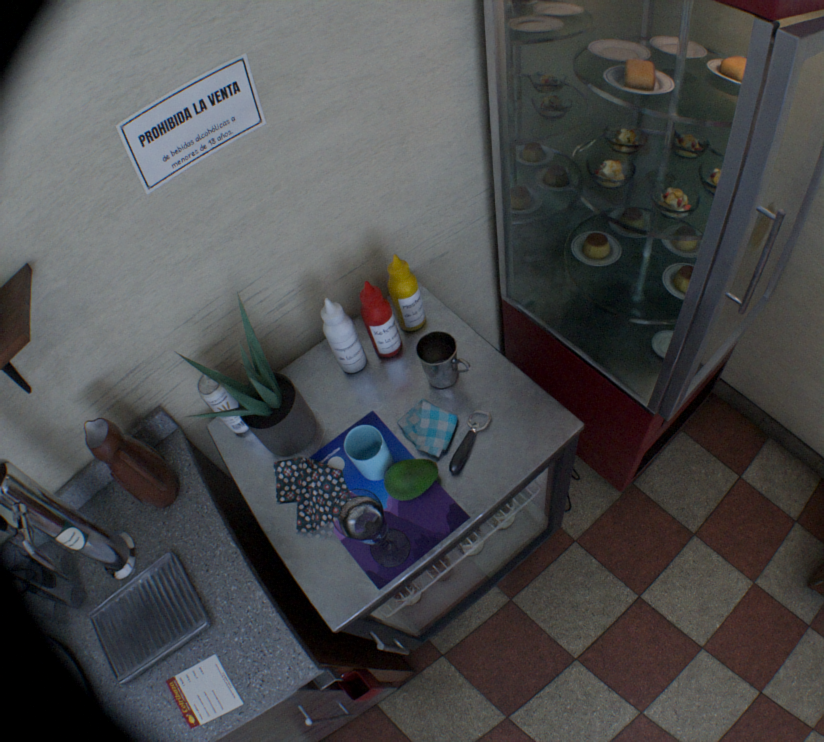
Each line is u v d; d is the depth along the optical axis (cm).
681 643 136.9
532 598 150.8
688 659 132.9
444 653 138.4
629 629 141.9
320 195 93.0
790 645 130.1
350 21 74.4
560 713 124.2
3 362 40.4
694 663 131.7
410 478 82.9
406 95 93.3
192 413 96.1
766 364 167.8
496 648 139.7
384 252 114.8
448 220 124.1
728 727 114.2
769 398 175.1
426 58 90.8
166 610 66.1
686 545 159.5
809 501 164.7
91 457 77.7
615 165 111.1
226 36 60.2
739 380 183.5
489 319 164.0
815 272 131.9
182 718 52.6
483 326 163.8
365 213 104.1
